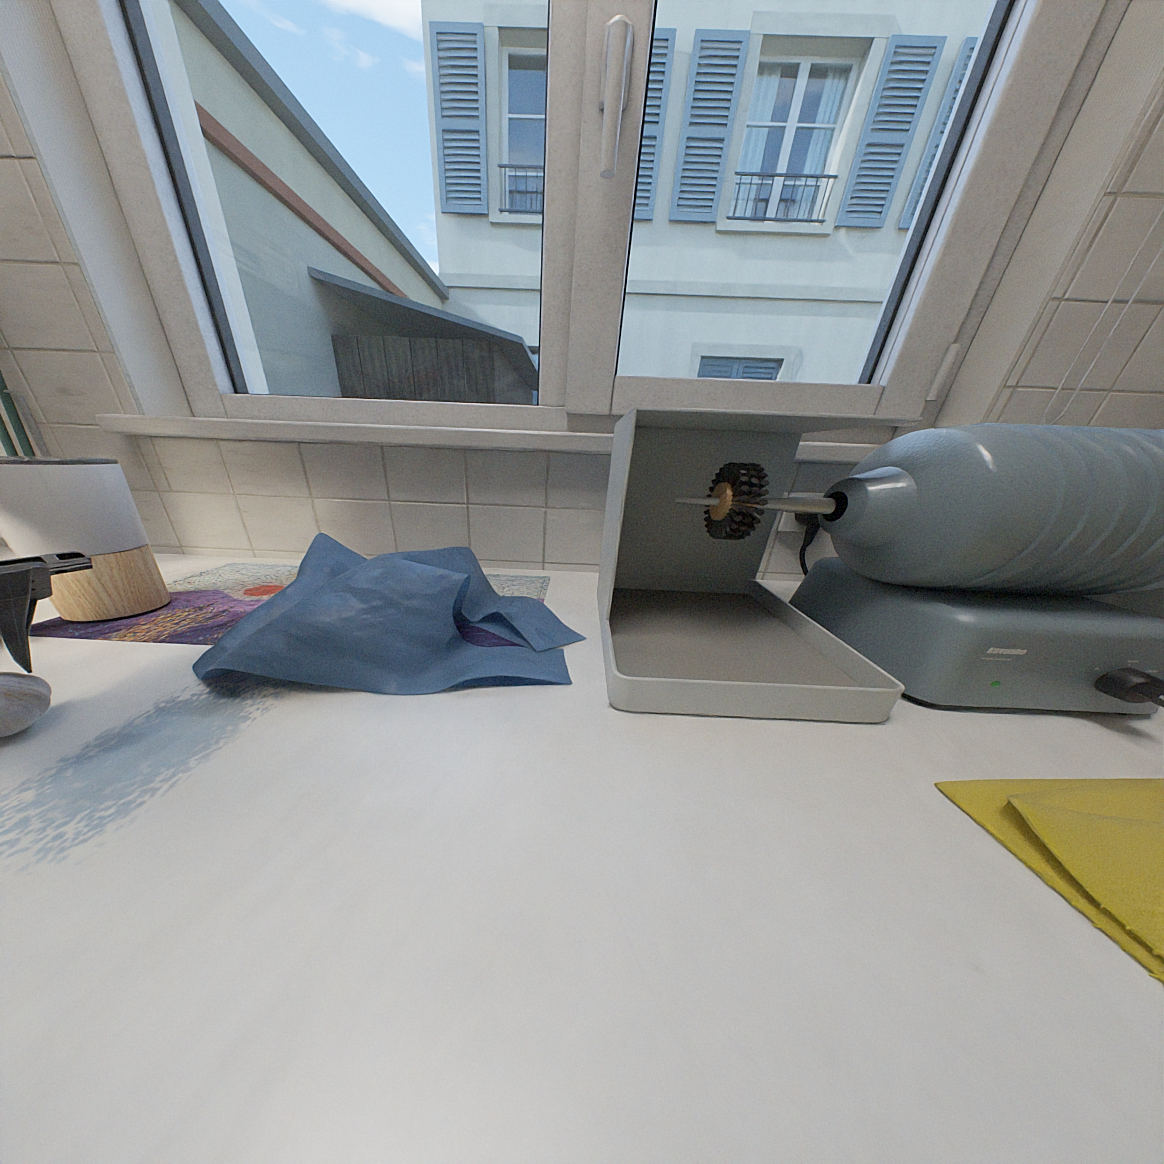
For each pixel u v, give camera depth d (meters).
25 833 0.172
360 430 0.483
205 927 0.141
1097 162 0.394
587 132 0.414
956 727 0.269
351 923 0.144
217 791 0.197
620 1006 0.125
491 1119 0.103
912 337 0.488
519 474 0.531
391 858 0.168
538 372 0.562
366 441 0.489
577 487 0.536
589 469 0.525
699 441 0.410
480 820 0.187
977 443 0.255
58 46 0.408
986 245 0.446
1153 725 0.280
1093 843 0.173
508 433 0.479
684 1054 0.116
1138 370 0.455
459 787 0.205
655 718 0.266
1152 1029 0.125
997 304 0.481
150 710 0.253
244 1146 0.098
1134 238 0.402
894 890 0.163
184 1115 0.102
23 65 0.385
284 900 0.151
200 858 0.165
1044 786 0.214
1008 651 0.260
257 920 0.144
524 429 0.572
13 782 0.197
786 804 0.203
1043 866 0.173
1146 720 0.285
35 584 0.259
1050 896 0.163
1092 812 0.196
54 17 0.404
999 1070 0.115
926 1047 0.119
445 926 0.145
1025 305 0.450
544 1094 0.108
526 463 0.524
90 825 0.176
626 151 0.420
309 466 0.534
